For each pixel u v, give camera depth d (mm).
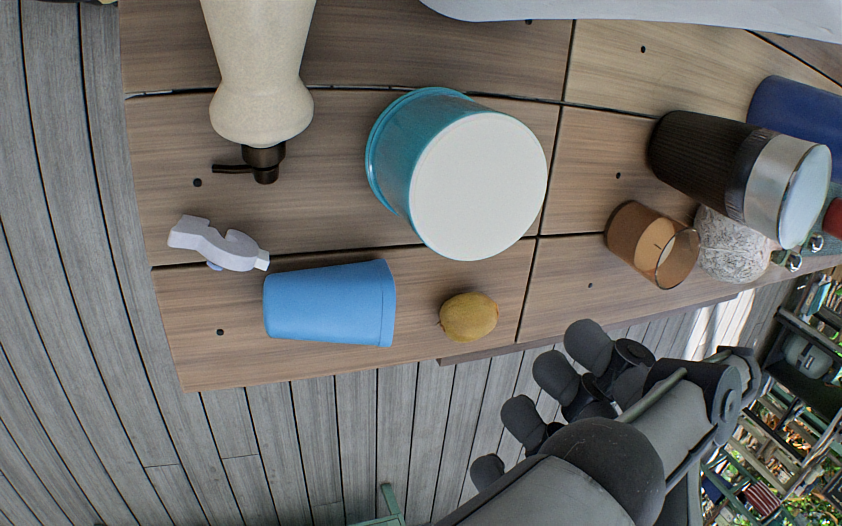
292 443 1433
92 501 1232
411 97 285
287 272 330
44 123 736
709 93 428
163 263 305
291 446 1438
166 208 289
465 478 1928
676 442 65
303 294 313
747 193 314
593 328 128
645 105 403
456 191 246
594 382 136
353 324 325
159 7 226
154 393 1165
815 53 475
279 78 222
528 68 341
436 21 298
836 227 670
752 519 2752
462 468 1875
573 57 350
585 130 390
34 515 1161
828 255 804
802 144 278
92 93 758
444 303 409
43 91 706
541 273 453
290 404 1350
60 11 648
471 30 310
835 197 685
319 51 280
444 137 228
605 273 493
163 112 258
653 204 472
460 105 247
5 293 843
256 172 286
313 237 344
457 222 255
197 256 314
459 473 1887
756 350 2716
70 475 1150
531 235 425
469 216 256
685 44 385
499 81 338
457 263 407
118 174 860
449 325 397
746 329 2449
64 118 752
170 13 231
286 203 323
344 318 321
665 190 469
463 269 413
